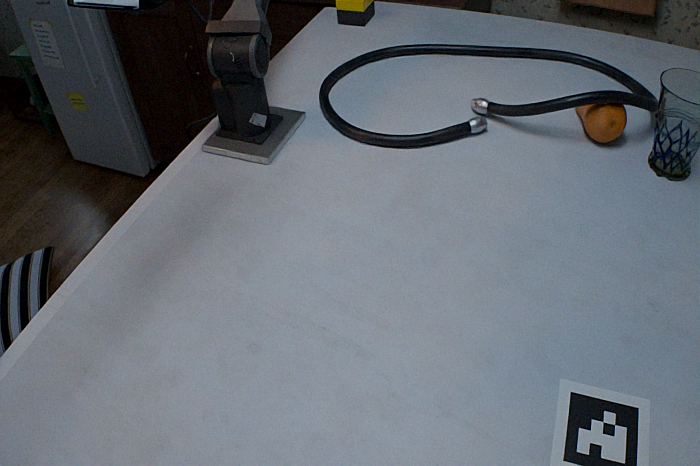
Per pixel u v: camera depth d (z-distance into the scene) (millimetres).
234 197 785
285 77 1026
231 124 868
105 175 2319
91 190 2252
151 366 590
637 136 802
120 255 722
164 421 541
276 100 967
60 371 594
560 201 715
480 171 774
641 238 653
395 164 803
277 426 528
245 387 562
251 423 532
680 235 649
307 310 627
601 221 681
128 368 591
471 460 484
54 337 630
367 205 745
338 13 1160
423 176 777
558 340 564
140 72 1872
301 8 1430
